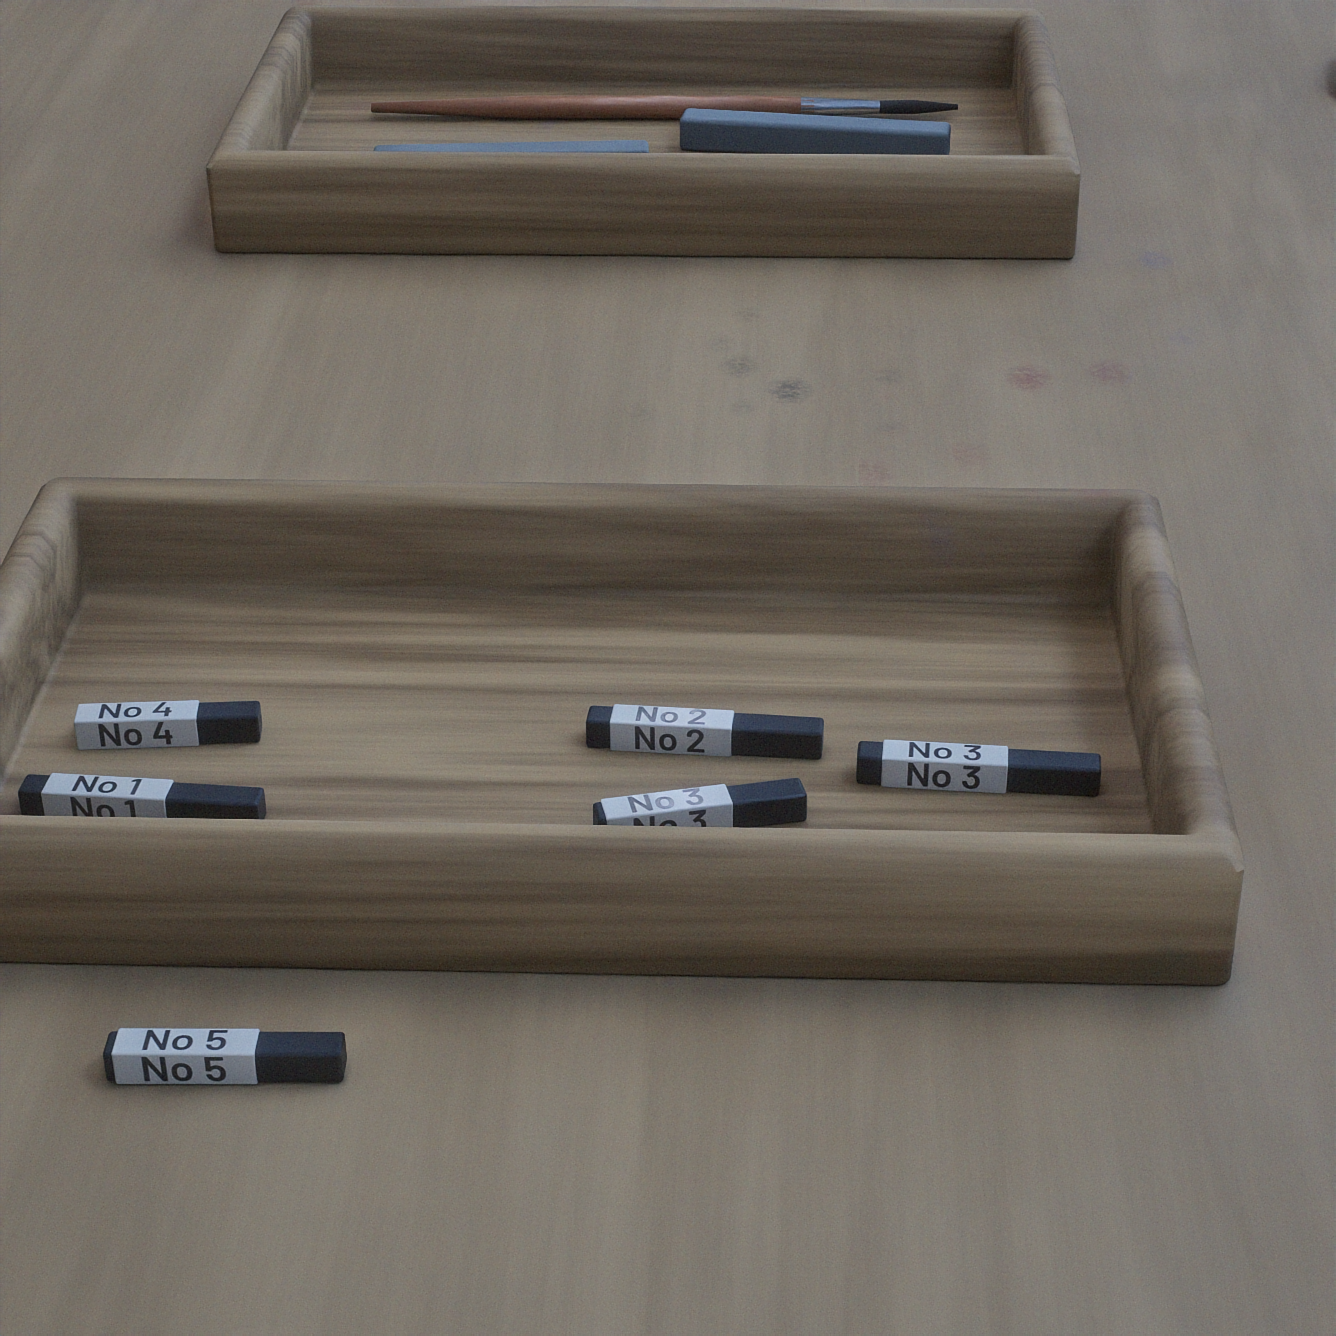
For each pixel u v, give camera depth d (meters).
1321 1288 0.511
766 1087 0.561
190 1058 0.560
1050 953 0.585
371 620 0.714
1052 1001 0.585
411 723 0.671
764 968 0.590
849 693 0.680
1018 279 0.914
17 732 0.664
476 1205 0.532
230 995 0.589
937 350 0.867
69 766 0.656
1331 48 1.111
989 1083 0.562
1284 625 0.718
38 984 0.593
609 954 0.590
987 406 0.832
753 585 0.722
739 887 0.579
